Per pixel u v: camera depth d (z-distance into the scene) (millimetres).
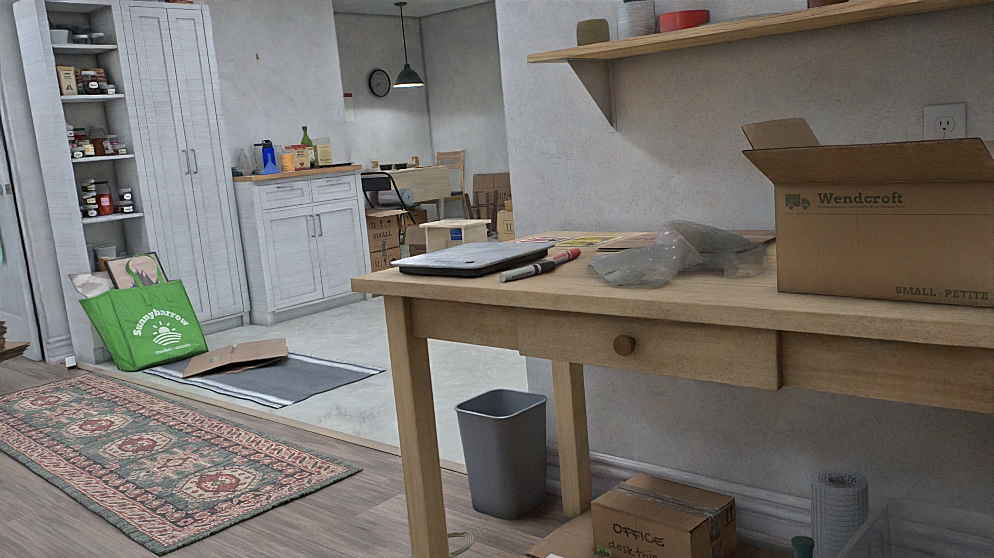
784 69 1789
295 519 2391
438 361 3950
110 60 4560
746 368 1234
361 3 7993
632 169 2078
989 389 1045
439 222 5380
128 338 4286
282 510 2459
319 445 2971
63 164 4298
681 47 1906
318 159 5599
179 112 4757
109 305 4316
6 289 4815
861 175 1109
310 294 5275
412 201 7640
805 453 1917
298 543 2243
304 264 5239
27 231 4511
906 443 1765
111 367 4403
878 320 1059
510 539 2162
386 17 8862
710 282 1364
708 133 1929
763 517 1998
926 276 1094
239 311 5102
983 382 1048
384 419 3189
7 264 4711
